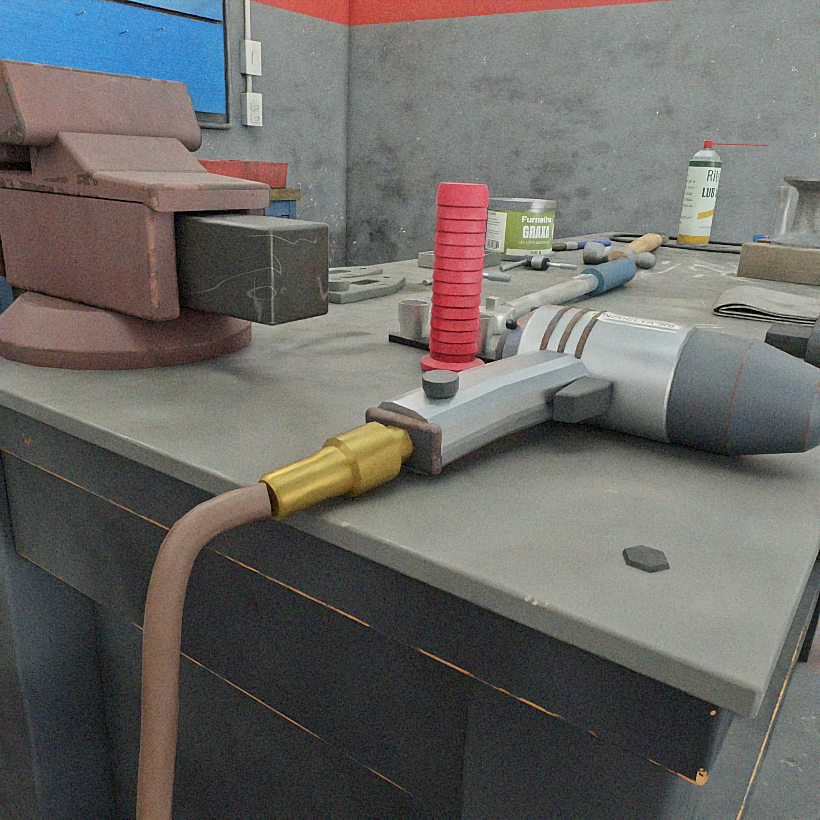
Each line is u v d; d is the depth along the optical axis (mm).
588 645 236
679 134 2530
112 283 470
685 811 296
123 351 471
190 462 340
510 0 2757
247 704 513
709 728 230
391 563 279
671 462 364
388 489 320
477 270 479
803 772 1261
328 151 3264
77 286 495
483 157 2976
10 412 451
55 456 431
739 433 347
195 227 445
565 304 765
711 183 1365
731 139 2441
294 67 2997
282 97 2980
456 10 2890
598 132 2687
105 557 467
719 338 360
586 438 391
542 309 409
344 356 530
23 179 501
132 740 629
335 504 305
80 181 464
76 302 505
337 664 359
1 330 494
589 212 2778
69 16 2175
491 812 308
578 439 389
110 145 488
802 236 1003
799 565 273
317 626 361
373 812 460
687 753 236
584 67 2660
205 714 549
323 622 357
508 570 261
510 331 416
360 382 470
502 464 352
